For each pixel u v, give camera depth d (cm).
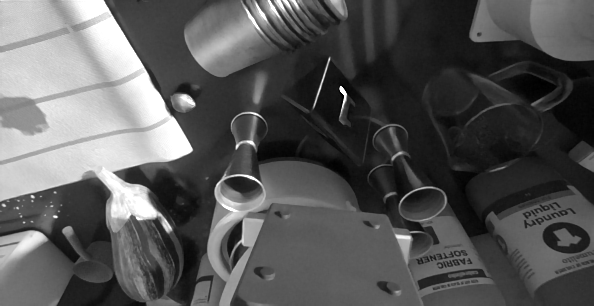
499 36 34.7
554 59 37.0
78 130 39.0
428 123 41.2
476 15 33.4
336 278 13.2
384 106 39.5
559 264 33.5
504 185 42.6
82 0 29.6
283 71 36.5
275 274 13.2
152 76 36.1
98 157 41.3
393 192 41.5
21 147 40.0
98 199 46.1
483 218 43.0
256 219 21.2
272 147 42.3
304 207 19.6
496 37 34.7
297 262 14.1
